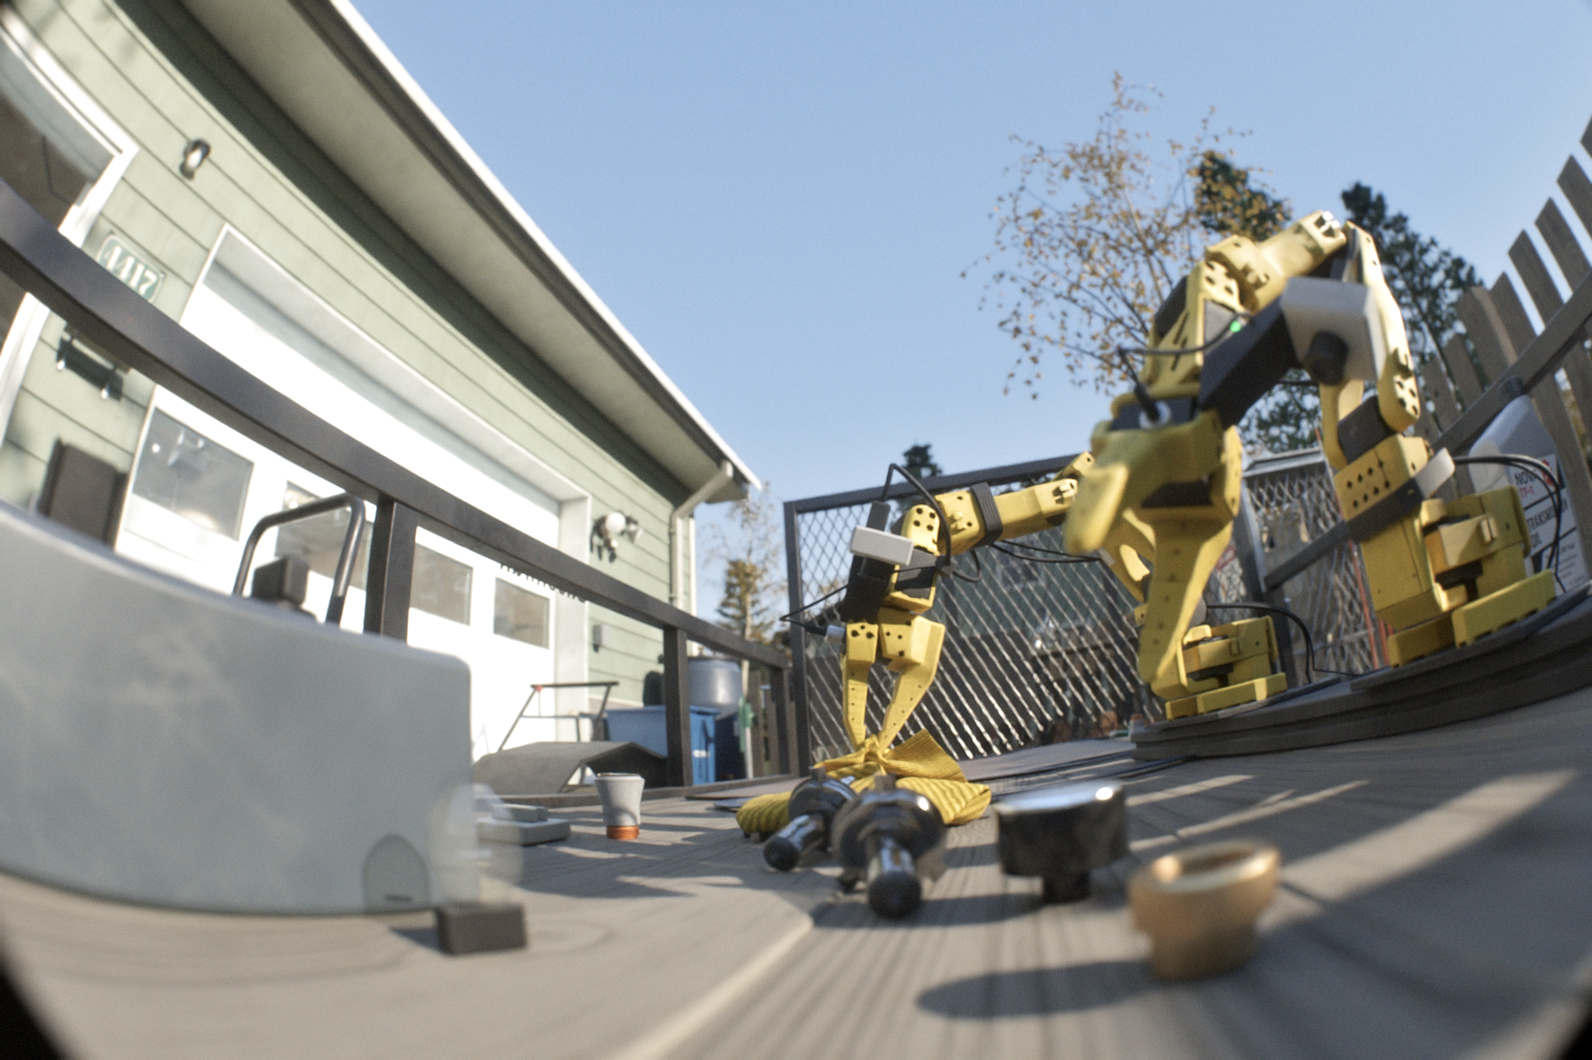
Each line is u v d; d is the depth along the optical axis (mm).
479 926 123
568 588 829
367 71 1789
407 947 114
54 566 71
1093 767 659
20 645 57
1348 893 88
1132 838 234
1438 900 61
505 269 2947
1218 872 87
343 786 137
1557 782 67
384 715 158
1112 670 4056
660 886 231
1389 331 240
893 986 116
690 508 5162
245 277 1795
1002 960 123
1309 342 190
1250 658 479
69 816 56
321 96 1765
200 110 1332
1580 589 147
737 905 198
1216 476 218
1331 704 299
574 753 850
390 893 137
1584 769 60
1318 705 312
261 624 127
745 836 393
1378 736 251
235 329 1796
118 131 961
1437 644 223
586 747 899
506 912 131
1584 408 580
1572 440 632
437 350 2791
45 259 174
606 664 3873
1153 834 231
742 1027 97
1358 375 182
